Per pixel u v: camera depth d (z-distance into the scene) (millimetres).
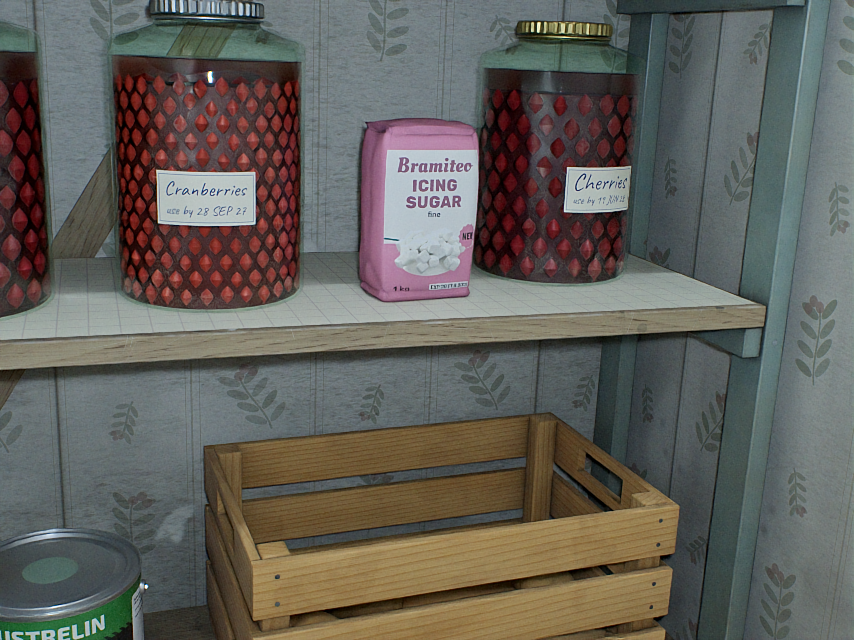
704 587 987
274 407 1075
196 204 743
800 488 915
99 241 953
